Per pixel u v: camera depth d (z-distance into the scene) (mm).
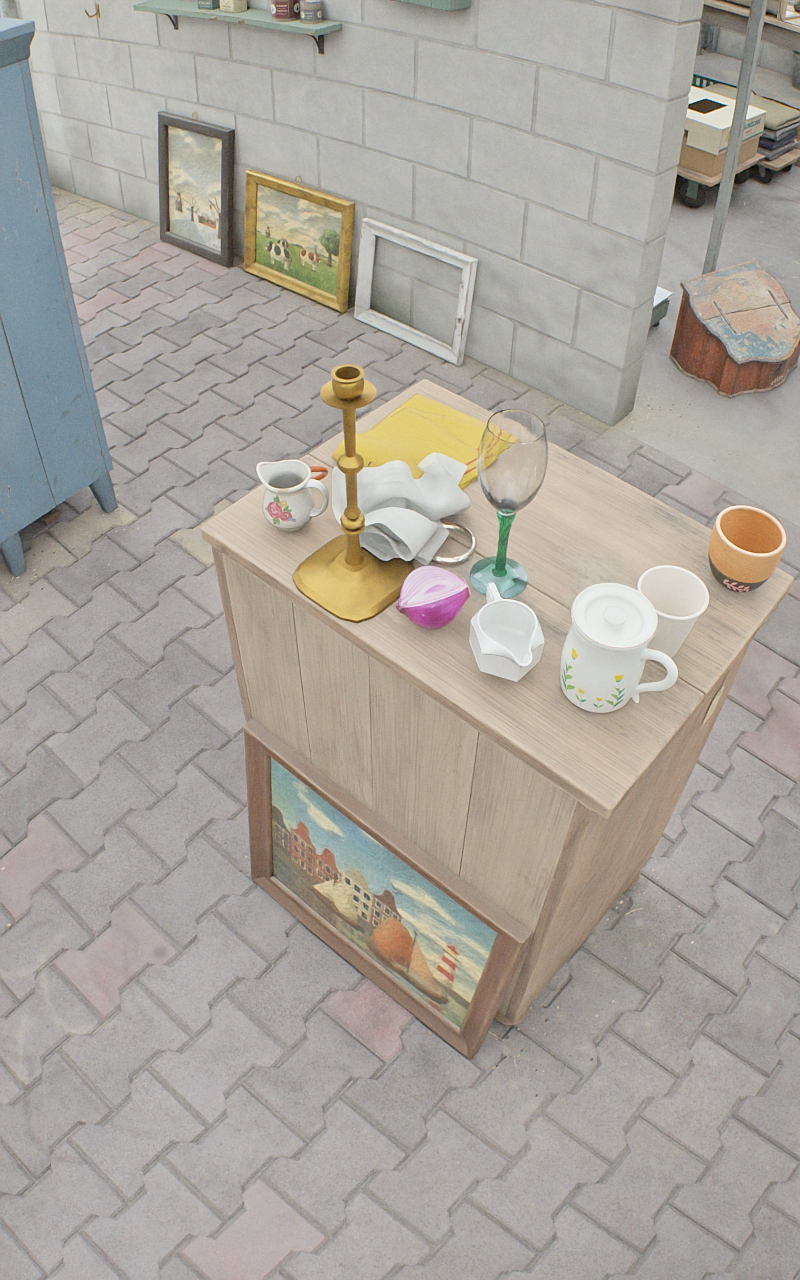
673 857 1823
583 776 965
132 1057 1554
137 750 1977
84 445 2241
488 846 1184
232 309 3115
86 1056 1549
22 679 2092
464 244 2639
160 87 3037
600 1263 1325
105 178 3624
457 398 1376
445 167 2494
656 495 2519
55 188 3918
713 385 2847
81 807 1884
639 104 1980
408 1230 1370
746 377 2793
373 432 1305
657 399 2798
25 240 1781
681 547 1182
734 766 1959
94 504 2470
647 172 2094
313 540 1181
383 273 2936
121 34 2976
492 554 1168
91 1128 1463
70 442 2199
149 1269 1308
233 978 1660
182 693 2075
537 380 2786
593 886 1304
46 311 1930
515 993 1439
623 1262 1324
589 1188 1411
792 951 1684
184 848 1831
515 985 1421
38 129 1643
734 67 5530
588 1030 1600
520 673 1008
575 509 1223
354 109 2560
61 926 1712
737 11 3863
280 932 1721
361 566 1111
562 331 2601
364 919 1577
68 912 1733
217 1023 1603
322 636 1147
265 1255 1336
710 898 1763
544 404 2763
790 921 1728
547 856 1094
